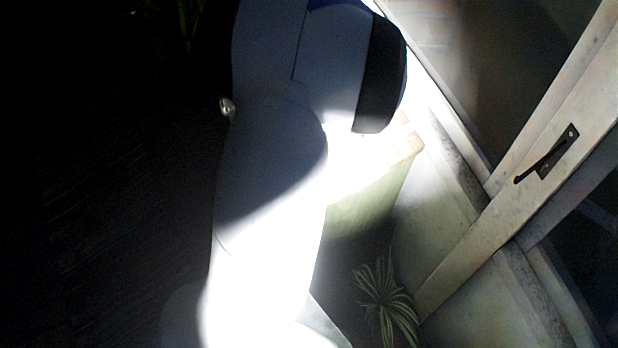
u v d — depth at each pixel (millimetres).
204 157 1967
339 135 1045
